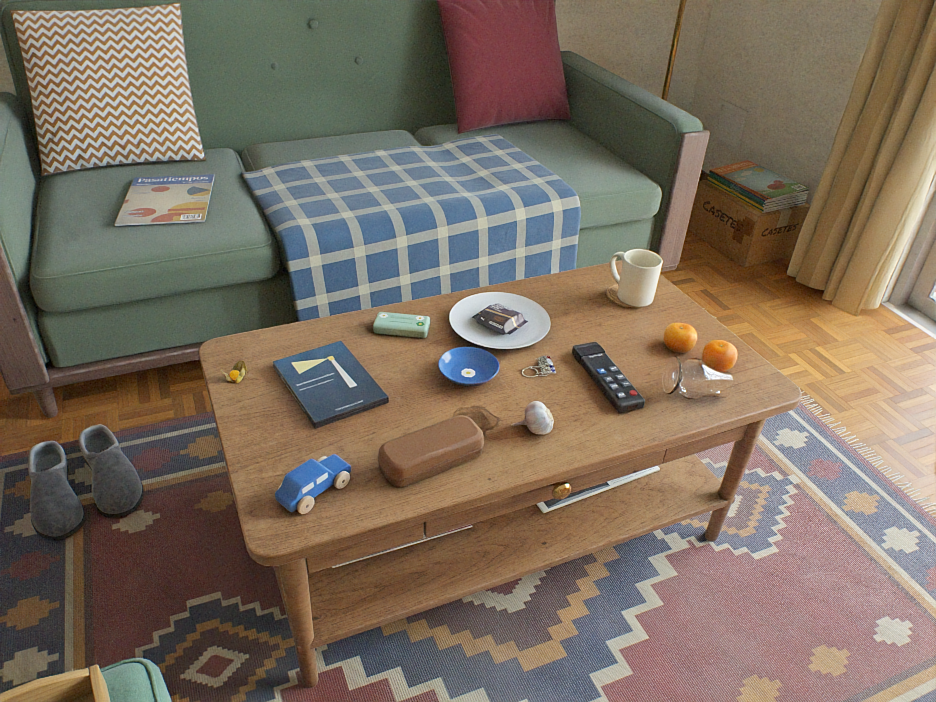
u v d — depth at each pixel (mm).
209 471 1701
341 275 1834
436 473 1139
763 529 1631
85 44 1888
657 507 1493
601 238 2154
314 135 2339
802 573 1538
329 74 2279
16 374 1675
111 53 1902
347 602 1285
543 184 2020
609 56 2847
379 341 1421
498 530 1429
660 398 1318
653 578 1514
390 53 2323
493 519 1450
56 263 1610
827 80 2474
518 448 1199
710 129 3048
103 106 1907
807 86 2555
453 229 1887
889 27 2018
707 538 1598
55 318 1663
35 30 1872
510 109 2335
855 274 2263
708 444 1378
